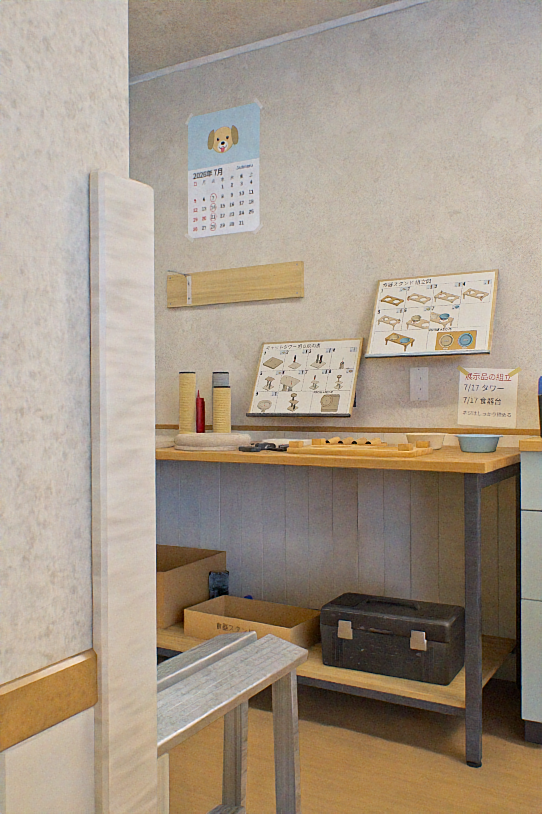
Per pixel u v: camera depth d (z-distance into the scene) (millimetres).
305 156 2954
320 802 1798
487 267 2604
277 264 2993
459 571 2658
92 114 297
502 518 2582
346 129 2866
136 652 307
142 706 310
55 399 280
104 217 292
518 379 2554
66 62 285
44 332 276
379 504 2807
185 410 2978
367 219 2825
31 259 270
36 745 269
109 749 293
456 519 2662
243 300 3073
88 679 289
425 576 2720
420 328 2621
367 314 2828
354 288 2853
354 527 2858
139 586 309
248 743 2111
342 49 2872
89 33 296
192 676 1054
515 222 2556
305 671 2233
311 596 2951
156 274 3327
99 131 301
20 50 266
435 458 2068
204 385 3202
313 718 2275
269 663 1138
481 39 2609
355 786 1872
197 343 3219
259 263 3062
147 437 314
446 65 2671
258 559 3072
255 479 3076
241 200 3099
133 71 3321
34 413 271
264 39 3031
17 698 259
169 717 943
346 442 2575
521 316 2548
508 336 2570
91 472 296
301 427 2966
